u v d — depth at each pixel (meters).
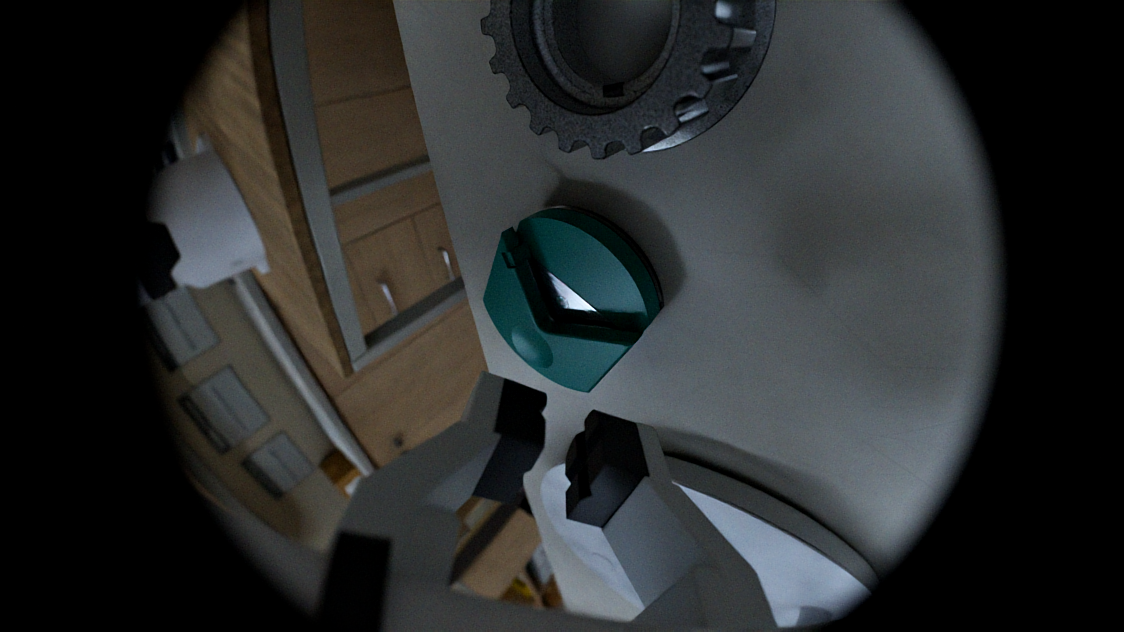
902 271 0.074
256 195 0.334
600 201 0.111
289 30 0.221
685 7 0.058
